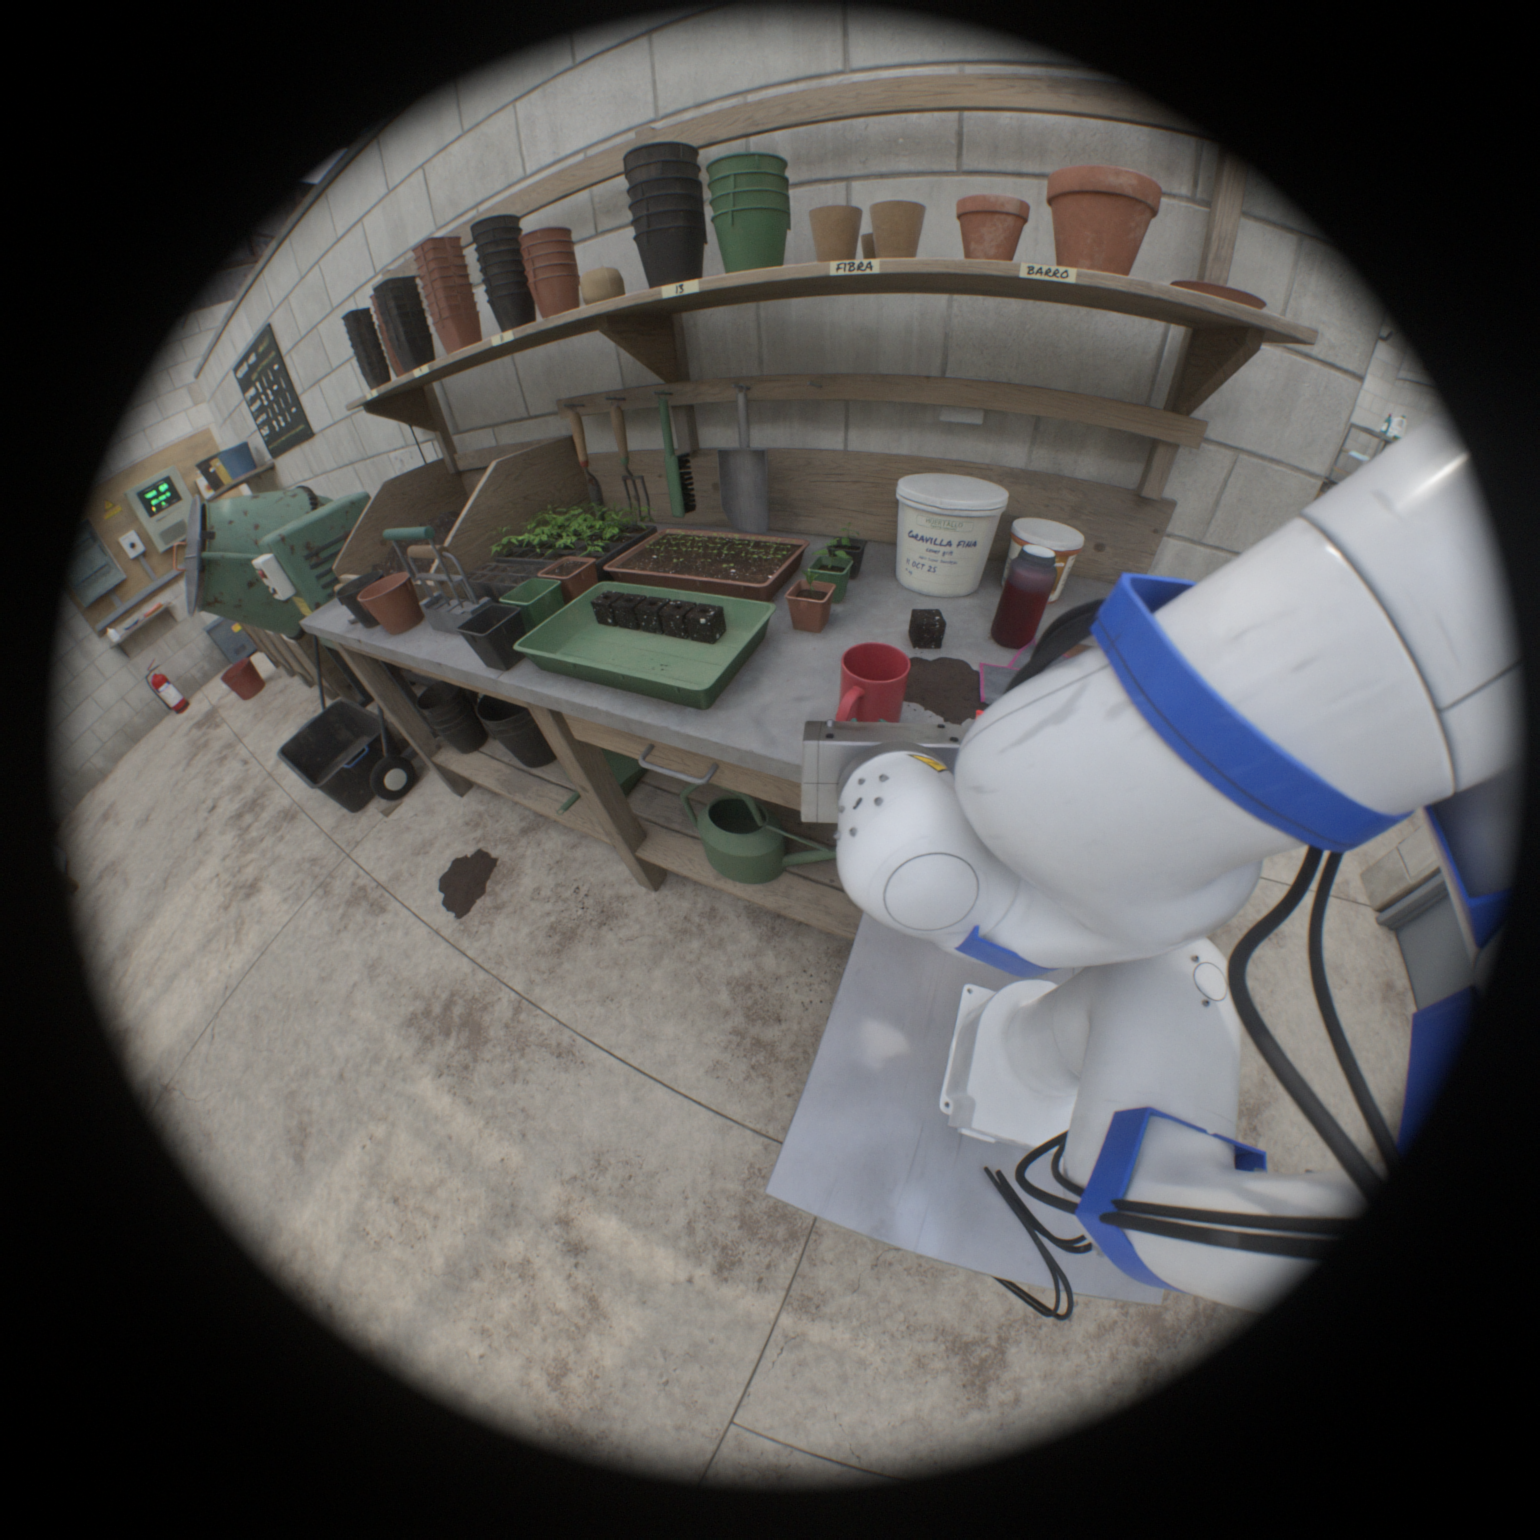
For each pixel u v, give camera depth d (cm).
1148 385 59.5
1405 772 5.3
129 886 123.2
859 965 45.0
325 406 131.8
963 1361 51.0
